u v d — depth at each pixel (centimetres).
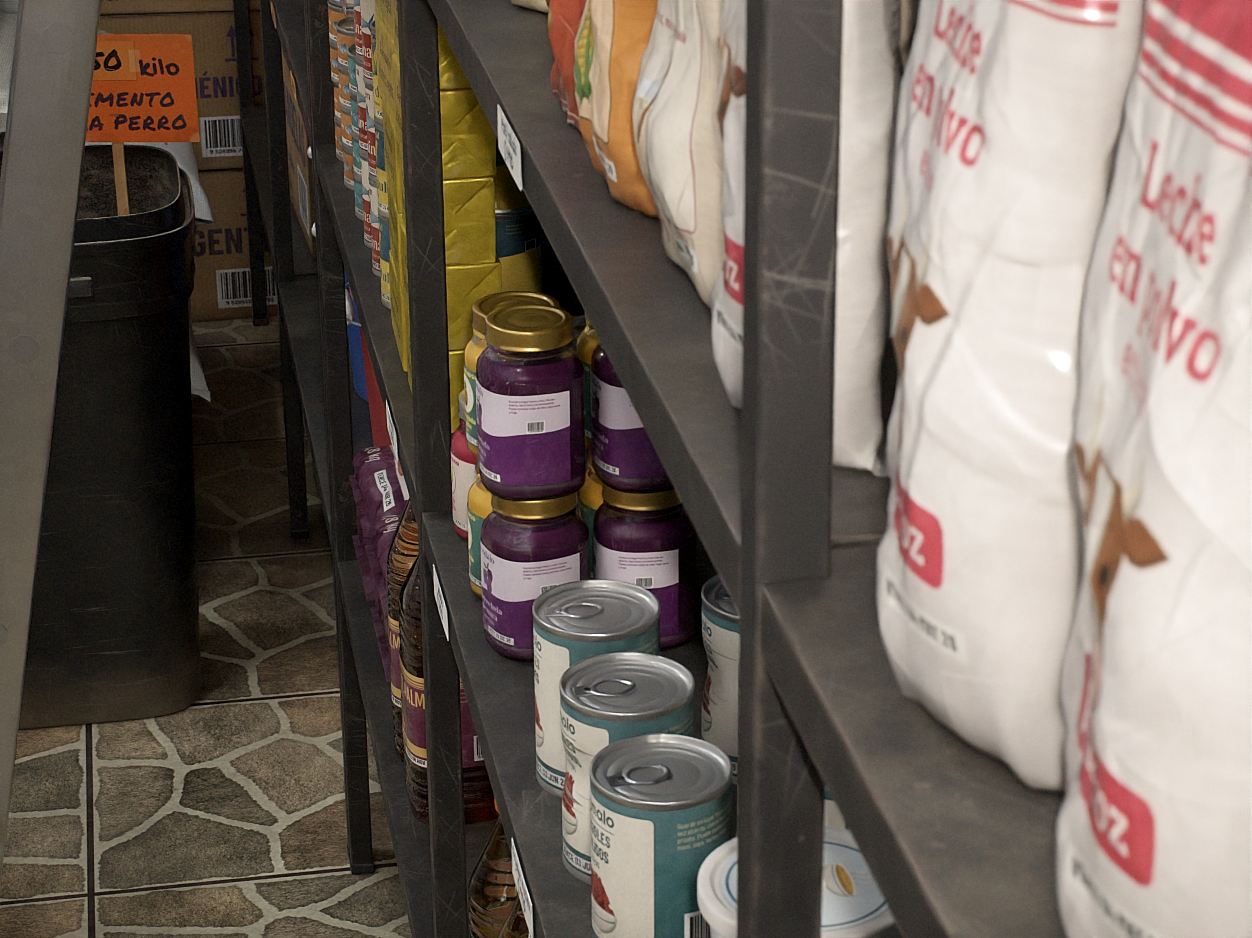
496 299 183.7
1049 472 72.1
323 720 359.2
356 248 258.3
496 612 179.3
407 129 191.3
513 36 153.2
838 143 83.4
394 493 289.9
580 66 126.2
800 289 84.9
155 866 326.1
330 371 299.8
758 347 85.6
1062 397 71.3
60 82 238.0
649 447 175.1
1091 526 62.5
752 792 91.7
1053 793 75.7
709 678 165.8
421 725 250.4
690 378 104.8
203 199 383.8
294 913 316.4
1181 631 58.9
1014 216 70.3
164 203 360.4
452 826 212.9
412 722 251.1
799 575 88.7
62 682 355.1
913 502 75.8
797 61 82.1
